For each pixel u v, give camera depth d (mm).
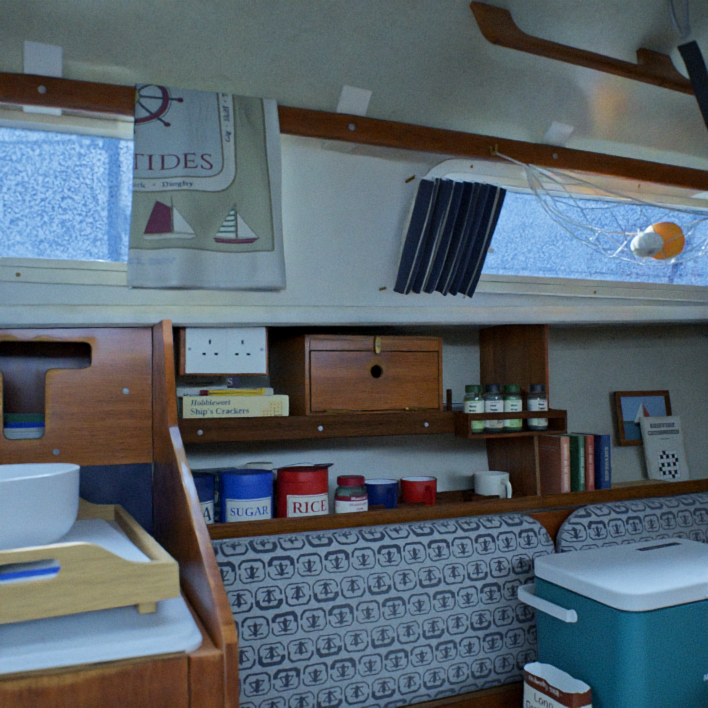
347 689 1272
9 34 897
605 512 1564
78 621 728
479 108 1160
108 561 683
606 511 1567
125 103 981
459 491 1677
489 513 1535
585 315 1518
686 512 1649
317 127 1083
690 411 1996
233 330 1286
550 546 1492
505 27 941
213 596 725
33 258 1082
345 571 1303
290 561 1269
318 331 1660
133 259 963
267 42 975
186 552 880
